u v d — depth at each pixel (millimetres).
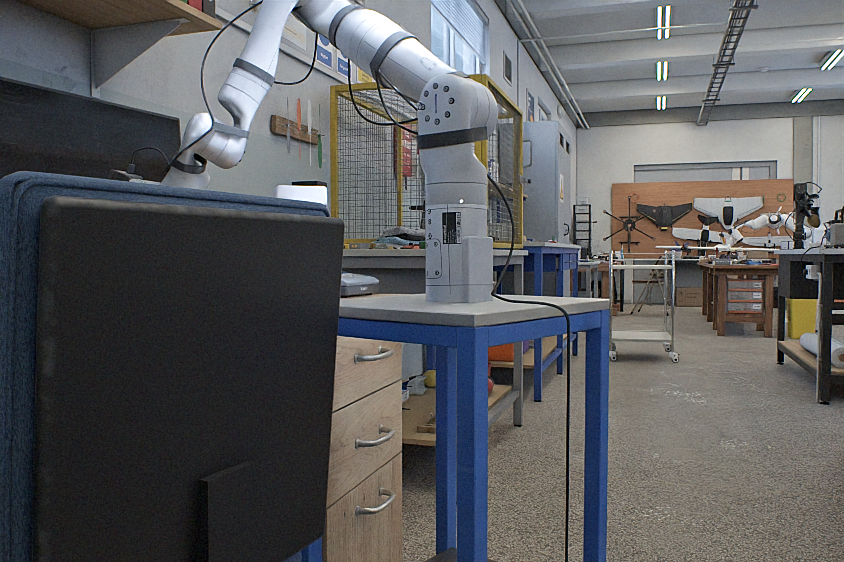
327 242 834
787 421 3537
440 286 1039
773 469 2749
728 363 5433
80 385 548
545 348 4829
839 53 8172
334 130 2882
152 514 629
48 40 1612
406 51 1121
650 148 11756
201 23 1696
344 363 1370
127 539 605
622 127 11879
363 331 957
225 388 700
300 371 812
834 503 2362
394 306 963
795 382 4609
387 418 1592
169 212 613
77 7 1572
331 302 855
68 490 547
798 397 4126
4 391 524
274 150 2590
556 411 3808
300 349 807
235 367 710
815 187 11025
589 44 8034
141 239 588
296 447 820
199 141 1205
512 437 3271
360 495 1450
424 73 1121
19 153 1340
